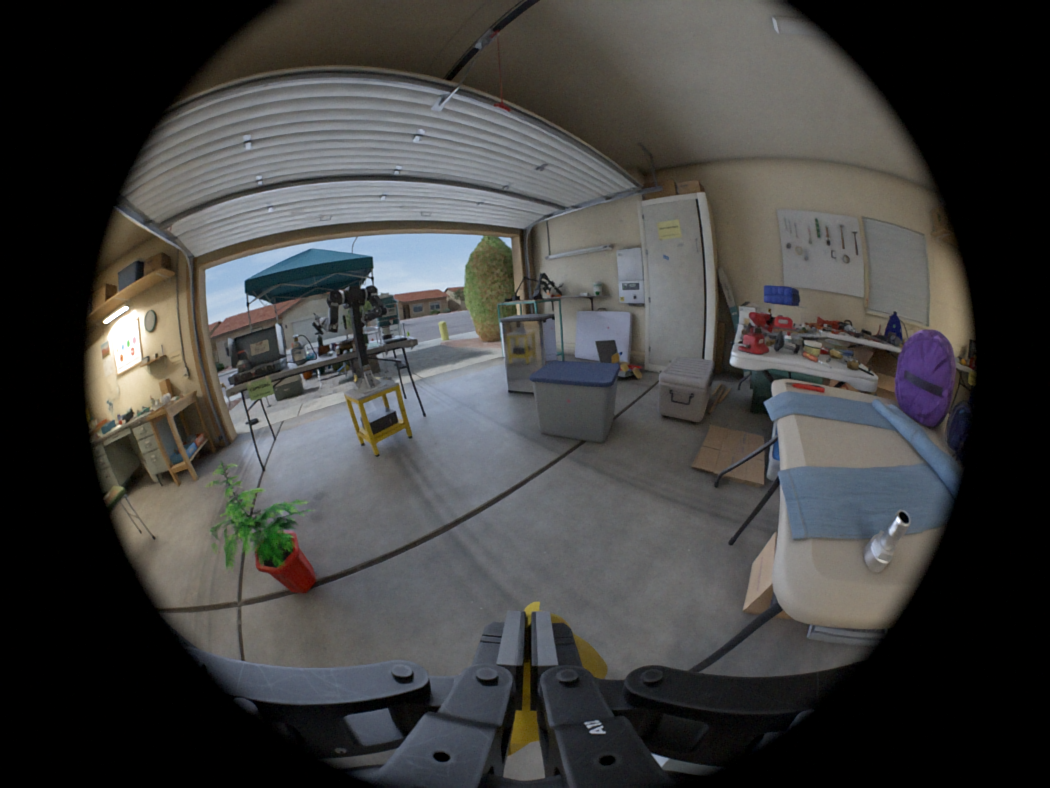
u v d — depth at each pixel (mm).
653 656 356
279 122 444
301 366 1426
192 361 1040
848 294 1155
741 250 2115
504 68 925
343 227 2199
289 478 1197
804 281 1594
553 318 2613
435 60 727
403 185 1866
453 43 607
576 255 3630
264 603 310
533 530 993
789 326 1195
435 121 1073
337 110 633
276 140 555
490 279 5505
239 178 595
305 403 2734
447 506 1156
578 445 1657
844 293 1198
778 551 135
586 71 951
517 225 3692
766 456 1096
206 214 586
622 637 457
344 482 1272
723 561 611
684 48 485
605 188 2472
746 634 157
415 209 2442
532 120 1202
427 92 782
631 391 2445
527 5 294
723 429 1470
